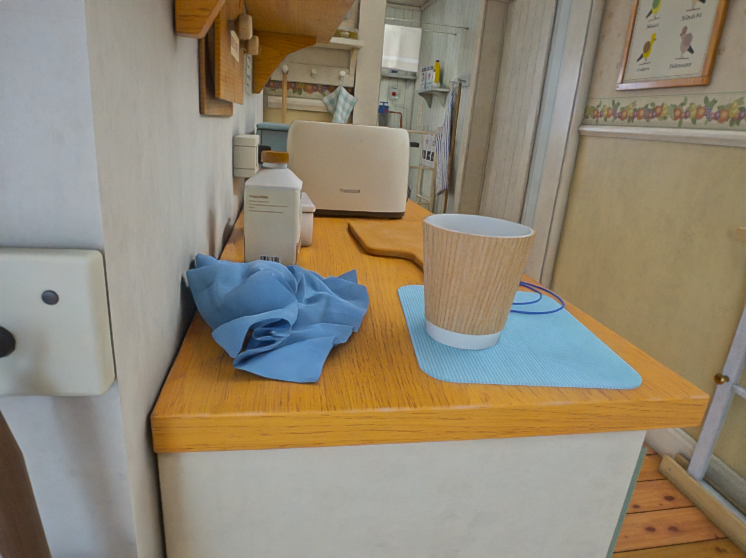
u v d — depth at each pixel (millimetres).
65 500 276
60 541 285
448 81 4147
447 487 389
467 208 3829
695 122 1631
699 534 1380
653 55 1808
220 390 347
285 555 383
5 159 215
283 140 1127
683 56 1667
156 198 332
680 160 1695
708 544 1345
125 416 272
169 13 351
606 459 411
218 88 490
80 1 200
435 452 375
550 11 2514
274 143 1126
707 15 1566
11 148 214
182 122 412
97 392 240
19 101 208
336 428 340
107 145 235
